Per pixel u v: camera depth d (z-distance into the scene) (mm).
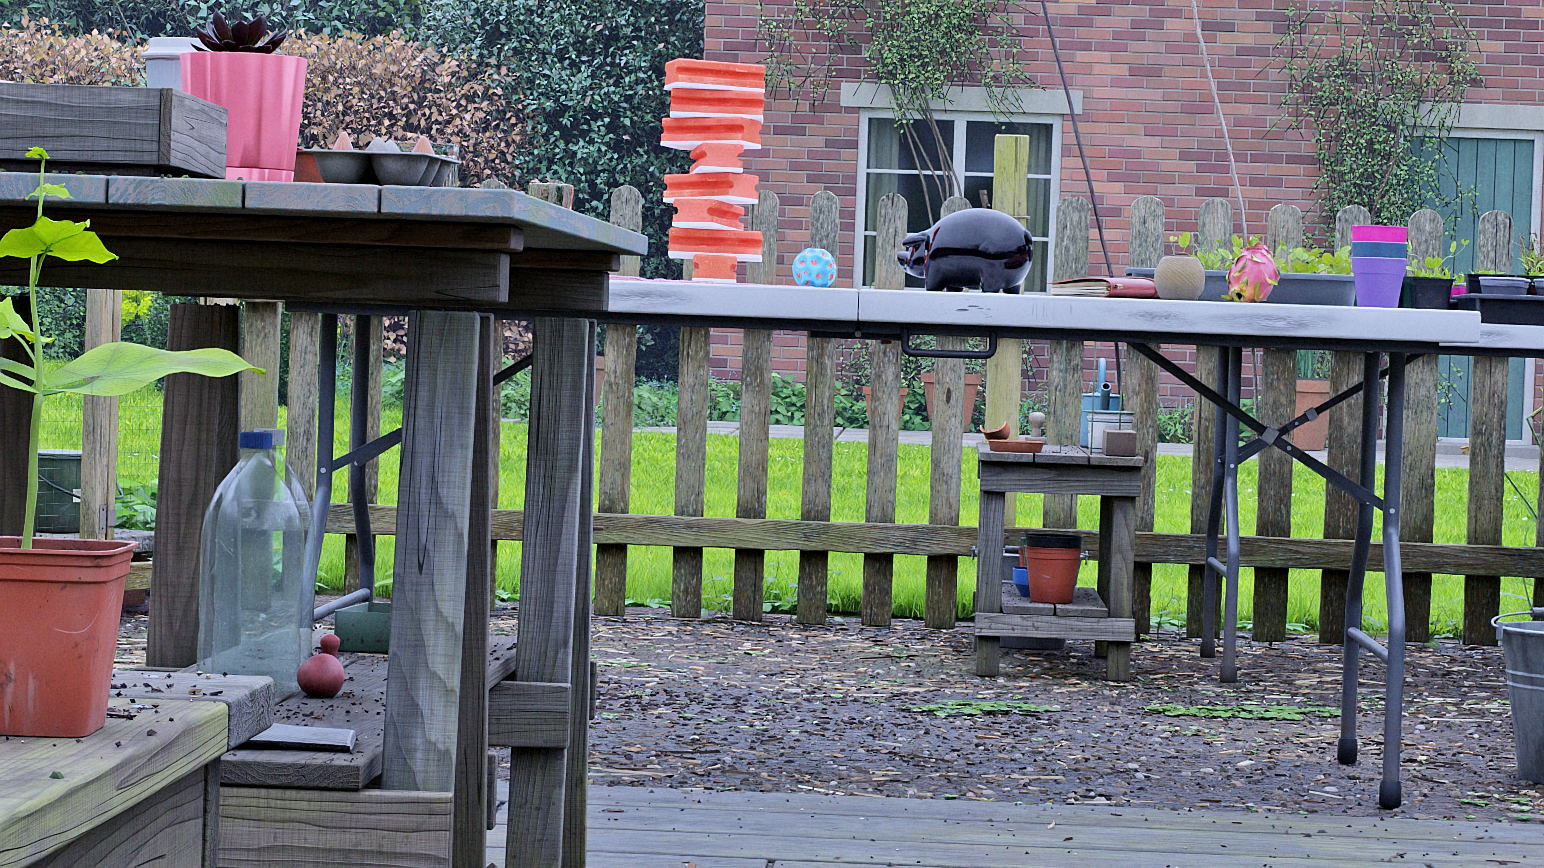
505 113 25000
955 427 8604
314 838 3148
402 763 3186
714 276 6098
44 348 24275
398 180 3174
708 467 17148
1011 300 5584
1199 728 6698
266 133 3563
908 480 16795
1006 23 24043
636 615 8822
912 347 24132
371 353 8617
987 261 5845
